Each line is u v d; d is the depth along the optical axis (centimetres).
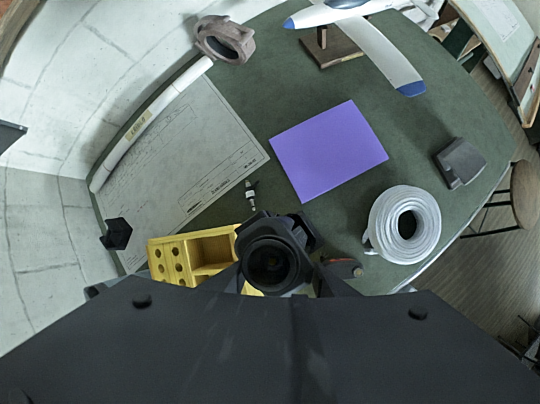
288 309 5.4
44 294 27.3
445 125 40.9
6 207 23.9
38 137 33.6
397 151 43.5
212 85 53.4
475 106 38.5
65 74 28.6
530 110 28.3
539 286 76.0
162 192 54.2
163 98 52.2
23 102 21.5
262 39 51.8
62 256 39.7
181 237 35.2
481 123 38.1
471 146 34.5
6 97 14.7
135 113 59.3
